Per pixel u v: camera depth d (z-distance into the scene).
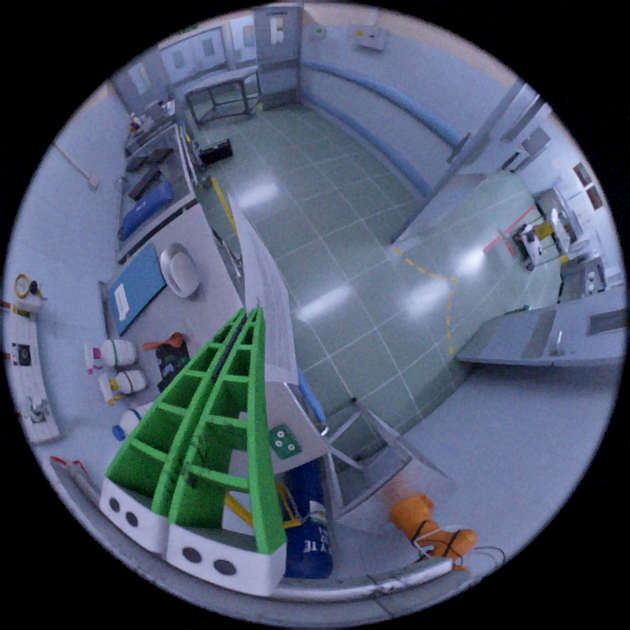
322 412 0.636
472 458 0.671
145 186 0.592
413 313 1.482
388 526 0.450
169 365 0.498
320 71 1.045
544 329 0.665
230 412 0.056
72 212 0.269
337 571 0.331
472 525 0.262
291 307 1.445
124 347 0.436
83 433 0.174
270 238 1.505
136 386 0.420
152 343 0.496
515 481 0.295
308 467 1.083
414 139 1.112
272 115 1.765
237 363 0.066
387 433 0.747
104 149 0.390
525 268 1.663
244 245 0.115
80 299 0.347
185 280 0.532
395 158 1.459
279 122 1.736
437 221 1.451
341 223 1.549
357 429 1.353
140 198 0.611
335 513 0.499
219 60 0.958
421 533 0.276
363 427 1.356
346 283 1.485
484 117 0.419
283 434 0.488
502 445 0.569
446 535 0.207
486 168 0.644
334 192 1.590
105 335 0.444
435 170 1.181
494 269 1.600
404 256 1.539
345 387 1.391
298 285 1.467
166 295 0.525
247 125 1.720
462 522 0.321
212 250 0.549
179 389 0.052
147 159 0.612
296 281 1.470
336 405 1.372
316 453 0.489
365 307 1.469
